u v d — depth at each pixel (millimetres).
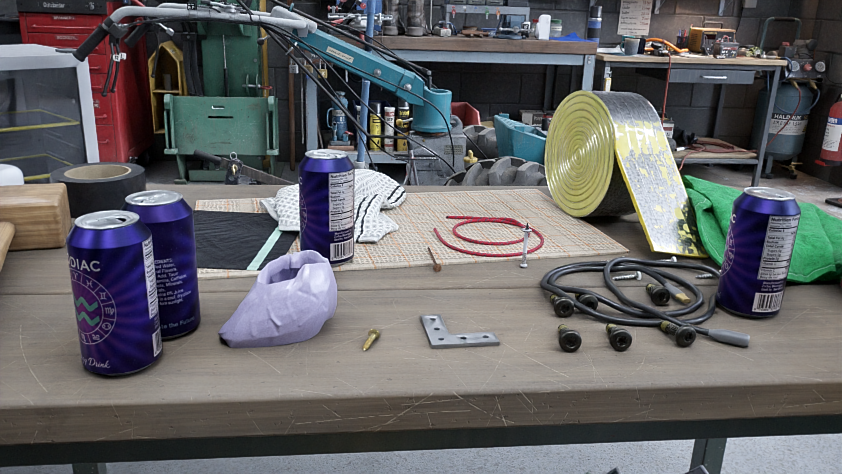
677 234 855
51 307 669
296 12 2463
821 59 4754
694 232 864
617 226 968
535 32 3988
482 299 721
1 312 656
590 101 939
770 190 693
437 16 4533
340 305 696
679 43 4570
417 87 2542
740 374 594
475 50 3879
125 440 535
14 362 571
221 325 646
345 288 737
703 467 1182
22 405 517
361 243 859
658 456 1813
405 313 683
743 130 5017
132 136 4086
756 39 4820
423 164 2620
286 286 603
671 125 4633
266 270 634
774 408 593
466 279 770
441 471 1726
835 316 711
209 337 623
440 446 605
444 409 557
